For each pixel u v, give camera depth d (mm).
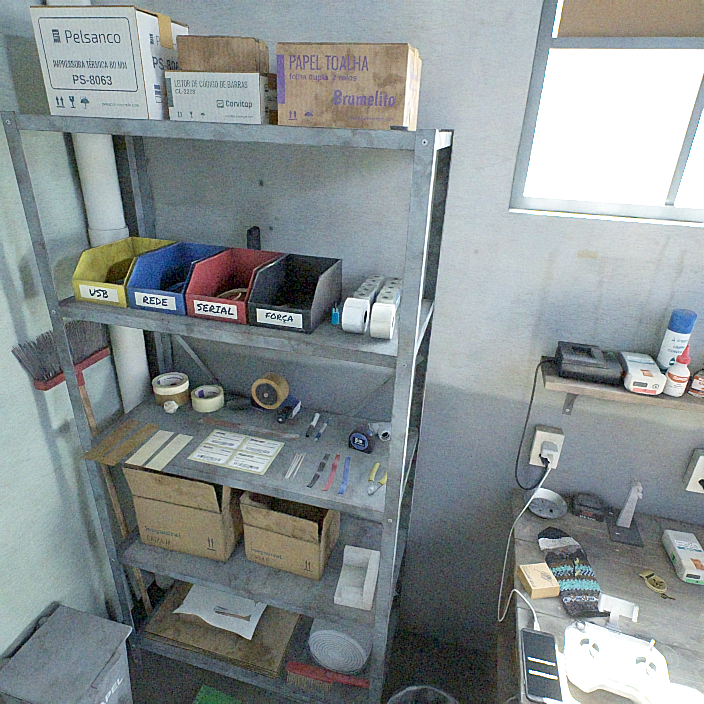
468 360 1389
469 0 1053
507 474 1507
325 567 1522
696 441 1310
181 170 1387
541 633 1062
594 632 1029
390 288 1215
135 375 1619
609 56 2221
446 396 1454
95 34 977
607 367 1167
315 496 1211
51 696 1276
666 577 1221
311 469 1305
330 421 1518
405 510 1659
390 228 1296
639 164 2358
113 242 1303
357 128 929
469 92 1123
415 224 873
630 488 1417
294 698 1652
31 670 1333
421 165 830
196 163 1366
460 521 1629
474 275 1288
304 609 1396
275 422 1502
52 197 1324
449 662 1808
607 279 1206
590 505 1384
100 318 1160
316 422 1496
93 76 1013
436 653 1837
